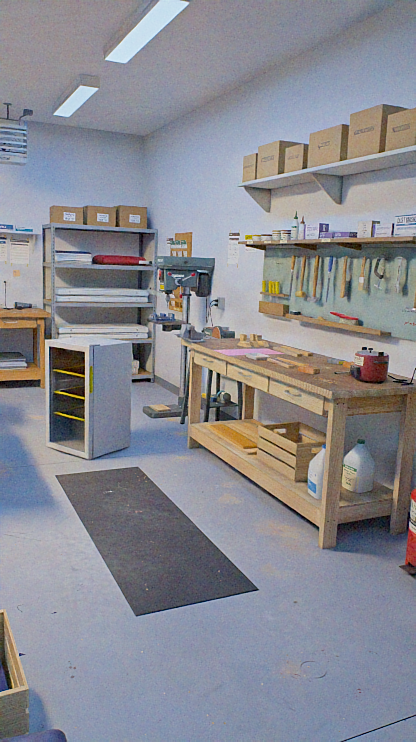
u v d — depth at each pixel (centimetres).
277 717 202.4
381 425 373.2
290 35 404.2
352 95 386.9
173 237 675.2
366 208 378.6
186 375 596.0
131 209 713.9
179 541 325.3
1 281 710.5
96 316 764.9
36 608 259.2
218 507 374.2
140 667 224.4
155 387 719.5
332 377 340.0
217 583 284.2
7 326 660.3
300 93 439.7
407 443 336.5
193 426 478.0
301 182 435.5
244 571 297.6
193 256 626.6
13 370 676.2
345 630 252.6
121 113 640.5
